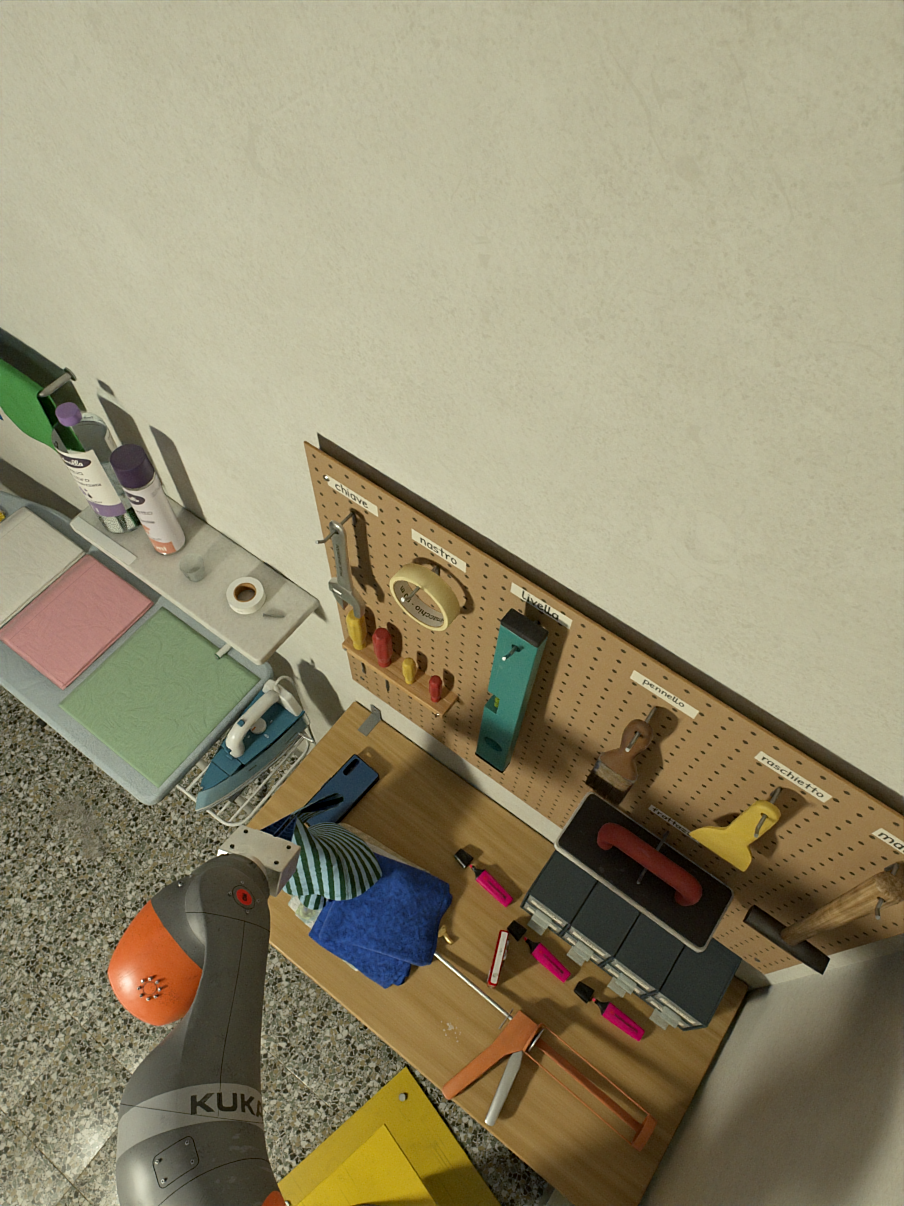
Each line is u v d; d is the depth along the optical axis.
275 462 1.127
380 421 0.885
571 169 0.524
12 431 1.890
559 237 0.568
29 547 1.932
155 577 1.440
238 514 1.368
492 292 0.645
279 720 1.711
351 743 1.701
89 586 1.887
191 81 0.681
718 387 0.577
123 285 1.023
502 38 0.489
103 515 1.430
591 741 1.096
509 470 0.804
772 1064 1.203
